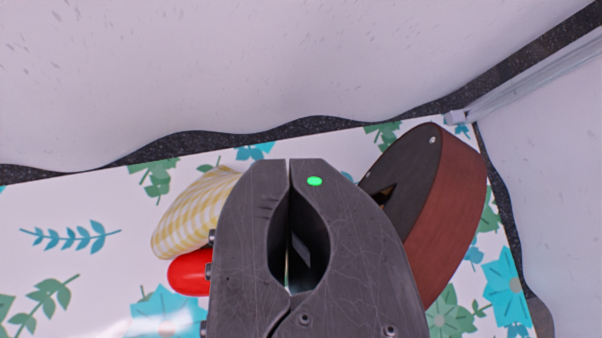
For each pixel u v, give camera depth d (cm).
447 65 40.3
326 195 16.3
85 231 43.9
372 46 37.0
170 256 43.0
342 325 11.9
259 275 13.0
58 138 34.9
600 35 38.3
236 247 13.8
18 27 21.1
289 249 19.7
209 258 42.3
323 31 31.3
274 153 50.9
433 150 33.3
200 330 12.4
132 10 23.9
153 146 117.6
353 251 13.9
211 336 11.5
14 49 22.4
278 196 16.1
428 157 33.4
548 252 52.6
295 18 27.8
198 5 25.0
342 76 42.6
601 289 46.1
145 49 28.5
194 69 33.4
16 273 41.6
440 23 33.2
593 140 44.6
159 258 44.2
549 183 51.6
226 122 46.4
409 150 38.6
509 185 57.8
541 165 51.9
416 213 29.6
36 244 42.5
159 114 41.0
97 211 44.6
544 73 44.3
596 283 46.3
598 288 46.4
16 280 41.4
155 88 35.0
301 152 51.8
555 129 48.0
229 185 30.1
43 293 41.8
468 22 32.8
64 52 24.7
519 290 55.4
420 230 28.6
